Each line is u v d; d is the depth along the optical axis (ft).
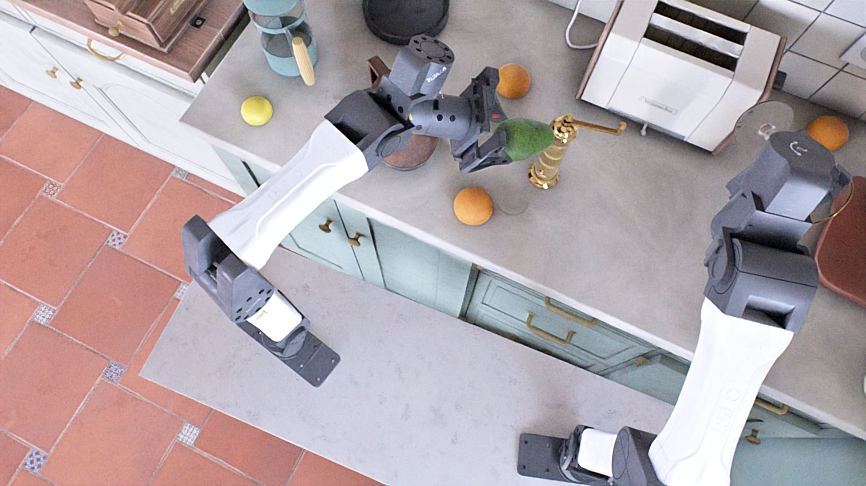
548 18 3.964
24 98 7.038
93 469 5.643
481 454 3.260
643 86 3.333
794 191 1.612
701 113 3.318
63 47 4.616
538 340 5.097
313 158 2.134
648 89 3.337
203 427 5.801
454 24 3.930
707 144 3.529
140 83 4.545
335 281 3.584
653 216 3.478
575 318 3.664
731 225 1.835
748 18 3.441
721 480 1.775
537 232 3.427
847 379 3.171
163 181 6.703
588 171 3.571
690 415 1.779
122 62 4.504
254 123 3.602
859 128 3.719
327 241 5.102
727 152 3.638
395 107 2.281
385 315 3.518
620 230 3.442
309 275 3.593
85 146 6.835
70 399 5.859
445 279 4.383
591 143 3.639
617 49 3.218
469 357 3.443
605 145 3.636
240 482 5.631
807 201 1.624
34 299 6.205
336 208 4.009
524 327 4.912
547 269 3.350
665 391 4.508
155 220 6.536
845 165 3.624
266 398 3.338
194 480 5.628
